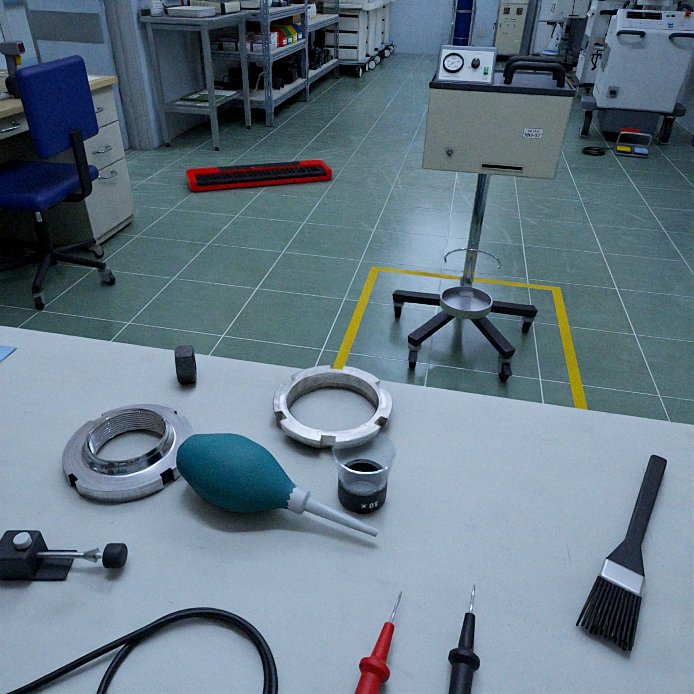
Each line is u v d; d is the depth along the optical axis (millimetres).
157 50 4055
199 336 2206
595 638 325
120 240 2935
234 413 480
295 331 2251
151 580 349
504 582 354
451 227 3179
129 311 2350
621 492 417
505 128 1651
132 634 313
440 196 3601
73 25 3879
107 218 2851
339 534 381
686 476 431
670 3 4526
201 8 4108
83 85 2207
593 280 2677
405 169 4057
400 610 337
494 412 488
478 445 454
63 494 404
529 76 1788
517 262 2821
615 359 2139
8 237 2867
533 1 8635
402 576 355
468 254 2058
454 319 2354
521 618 334
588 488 419
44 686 297
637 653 319
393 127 5090
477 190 1929
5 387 502
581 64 6190
